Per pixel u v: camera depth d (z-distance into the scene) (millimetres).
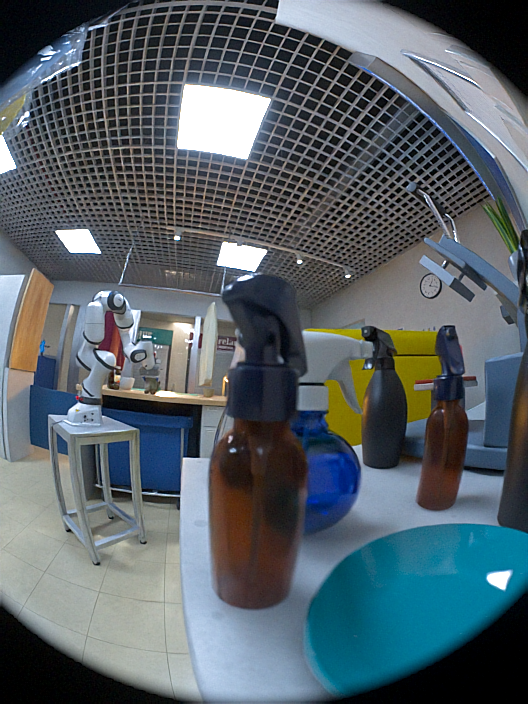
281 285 102
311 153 1738
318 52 547
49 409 1482
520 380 78
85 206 1613
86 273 3052
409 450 265
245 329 90
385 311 2637
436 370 803
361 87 818
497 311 1153
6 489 587
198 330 3864
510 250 421
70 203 1483
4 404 1023
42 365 2490
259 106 867
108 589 363
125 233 2219
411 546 68
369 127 892
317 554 99
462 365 126
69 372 2981
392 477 215
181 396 1501
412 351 847
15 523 387
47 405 1481
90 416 829
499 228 443
